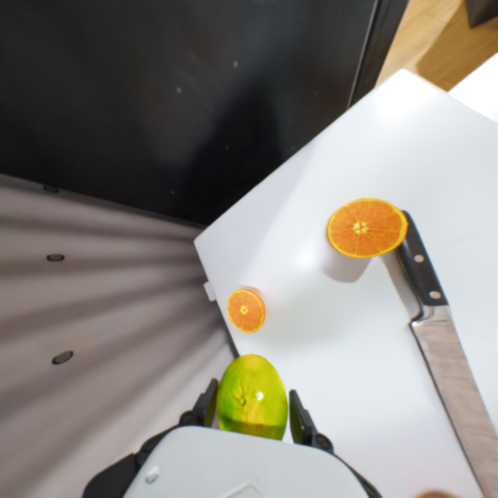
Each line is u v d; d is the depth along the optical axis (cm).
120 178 23.1
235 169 33.7
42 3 9.2
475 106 21.8
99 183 22.1
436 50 65.3
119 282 23.7
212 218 49.2
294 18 15.5
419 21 68.4
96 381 15.6
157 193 29.4
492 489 10.6
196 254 46.0
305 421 8.5
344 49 20.4
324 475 5.0
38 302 15.9
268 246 22.9
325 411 17.8
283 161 38.7
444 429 12.6
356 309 16.8
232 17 13.6
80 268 19.9
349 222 15.1
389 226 13.0
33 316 15.0
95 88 13.8
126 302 22.5
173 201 33.7
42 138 14.9
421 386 13.6
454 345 12.1
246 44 15.8
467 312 12.3
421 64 68.0
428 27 66.7
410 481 13.6
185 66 15.3
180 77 15.9
